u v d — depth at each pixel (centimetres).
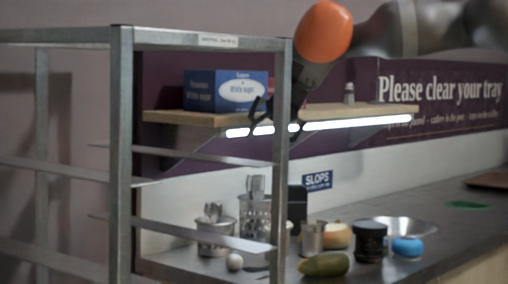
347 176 269.8
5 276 163.1
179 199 199.4
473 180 332.9
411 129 308.8
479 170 374.6
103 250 185.2
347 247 206.0
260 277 173.3
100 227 183.8
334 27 164.1
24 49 162.4
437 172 333.4
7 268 163.4
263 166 135.9
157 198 192.7
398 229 246.7
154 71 188.3
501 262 239.5
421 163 319.2
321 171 255.3
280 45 136.7
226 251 192.6
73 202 176.5
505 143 402.3
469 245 212.1
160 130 191.6
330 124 213.1
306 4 247.7
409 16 161.9
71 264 125.6
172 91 194.0
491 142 385.0
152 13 192.0
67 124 173.2
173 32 114.2
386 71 287.2
